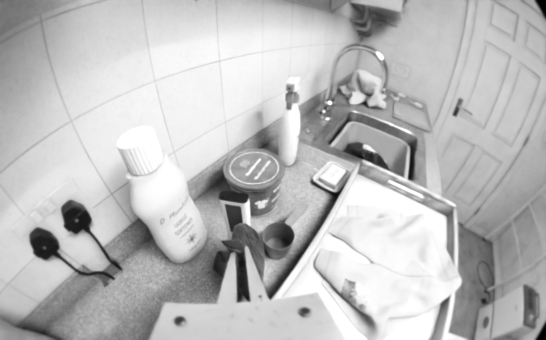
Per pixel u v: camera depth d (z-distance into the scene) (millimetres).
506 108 665
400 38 1000
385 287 280
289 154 547
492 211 1014
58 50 136
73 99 185
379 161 838
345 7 772
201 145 441
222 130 477
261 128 617
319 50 719
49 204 188
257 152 458
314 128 747
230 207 267
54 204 200
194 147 425
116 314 254
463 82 848
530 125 529
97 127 234
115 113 251
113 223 313
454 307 784
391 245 344
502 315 406
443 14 688
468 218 1231
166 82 303
